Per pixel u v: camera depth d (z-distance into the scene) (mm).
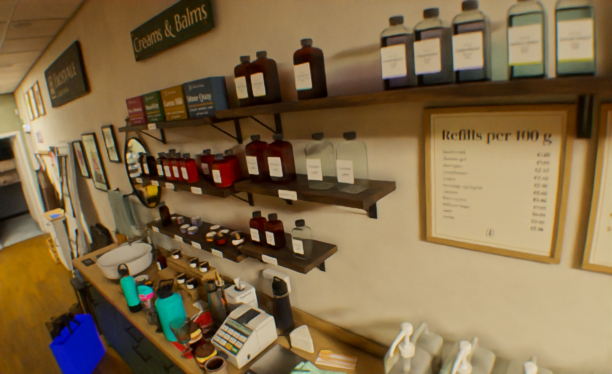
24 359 2694
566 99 690
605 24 593
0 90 5067
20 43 2807
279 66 1213
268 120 1335
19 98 5303
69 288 3983
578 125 684
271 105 991
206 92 1312
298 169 1306
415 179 997
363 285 1262
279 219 1475
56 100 3331
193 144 1762
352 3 957
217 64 1440
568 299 800
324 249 1264
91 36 2306
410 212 1040
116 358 2690
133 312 1783
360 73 1011
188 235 1743
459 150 879
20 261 5004
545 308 846
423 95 692
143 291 1622
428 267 1055
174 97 1475
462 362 859
